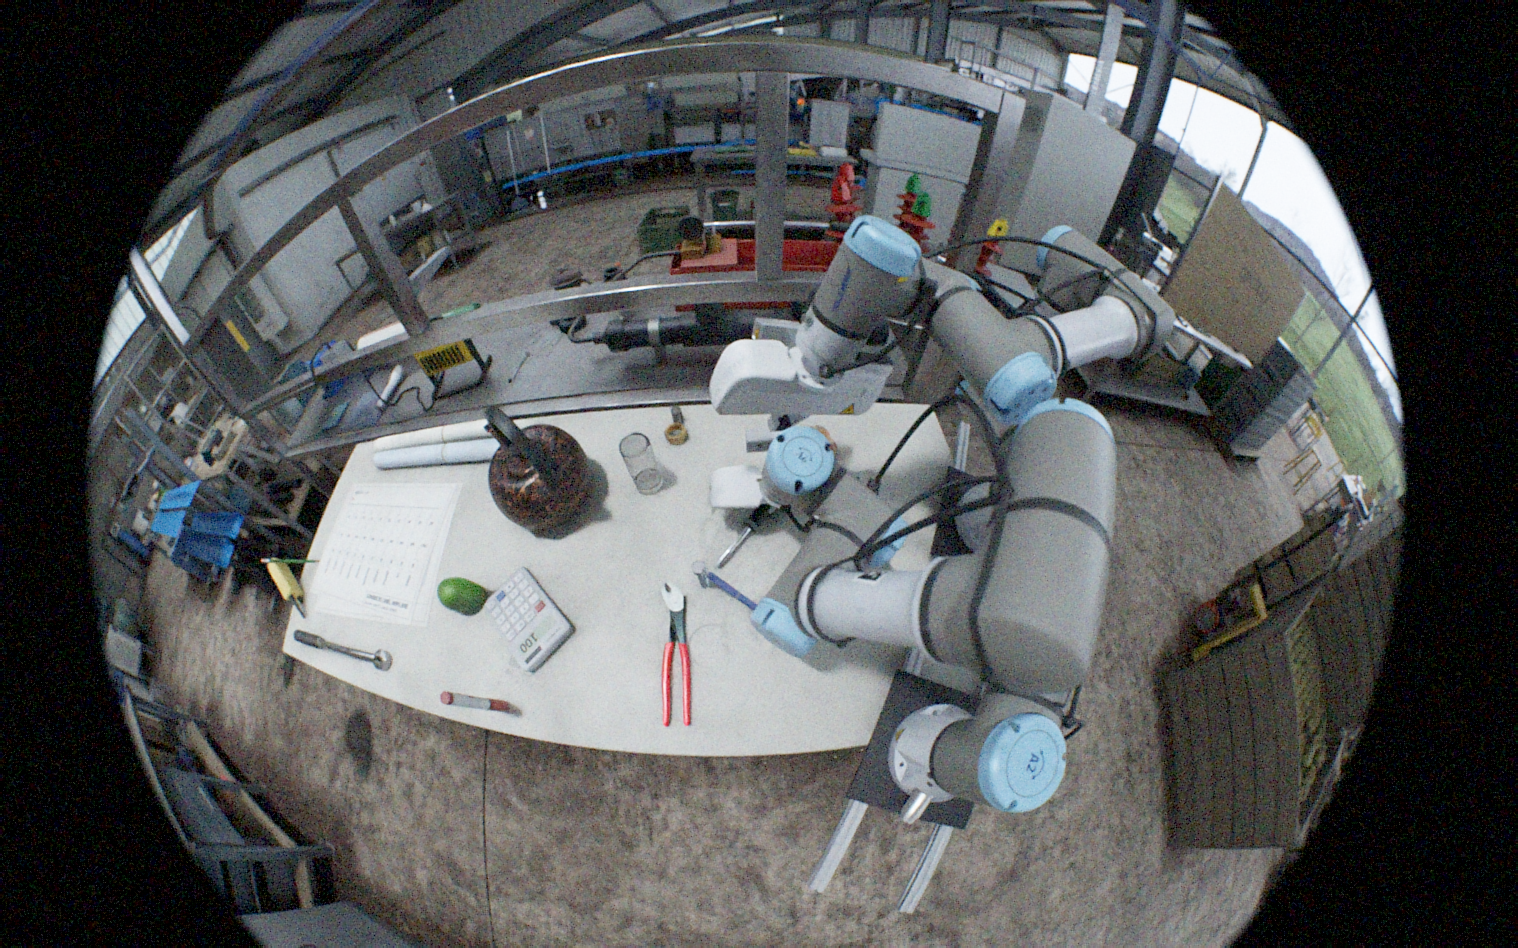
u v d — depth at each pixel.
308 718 0.966
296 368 0.697
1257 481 1.701
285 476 1.534
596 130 4.075
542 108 5.328
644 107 3.873
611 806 1.022
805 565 0.332
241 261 1.669
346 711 1.048
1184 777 0.725
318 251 2.967
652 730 0.439
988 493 0.498
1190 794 0.641
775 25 8.469
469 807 0.945
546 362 0.862
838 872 0.890
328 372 0.553
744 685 0.472
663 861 0.921
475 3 2.060
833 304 0.296
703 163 2.344
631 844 0.949
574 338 0.775
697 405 0.734
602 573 0.556
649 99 3.714
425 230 5.398
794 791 1.064
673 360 0.839
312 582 0.515
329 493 1.011
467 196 4.529
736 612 0.526
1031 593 0.125
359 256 3.932
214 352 0.356
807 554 0.340
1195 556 1.393
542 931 0.696
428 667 0.459
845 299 0.286
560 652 0.490
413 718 1.103
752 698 0.463
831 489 0.358
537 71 4.451
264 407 0.553
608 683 0.471
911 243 0.248
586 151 4.362
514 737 1.126
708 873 0.901
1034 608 0.120
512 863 0.847
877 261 0.249
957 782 0.262
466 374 0.866
